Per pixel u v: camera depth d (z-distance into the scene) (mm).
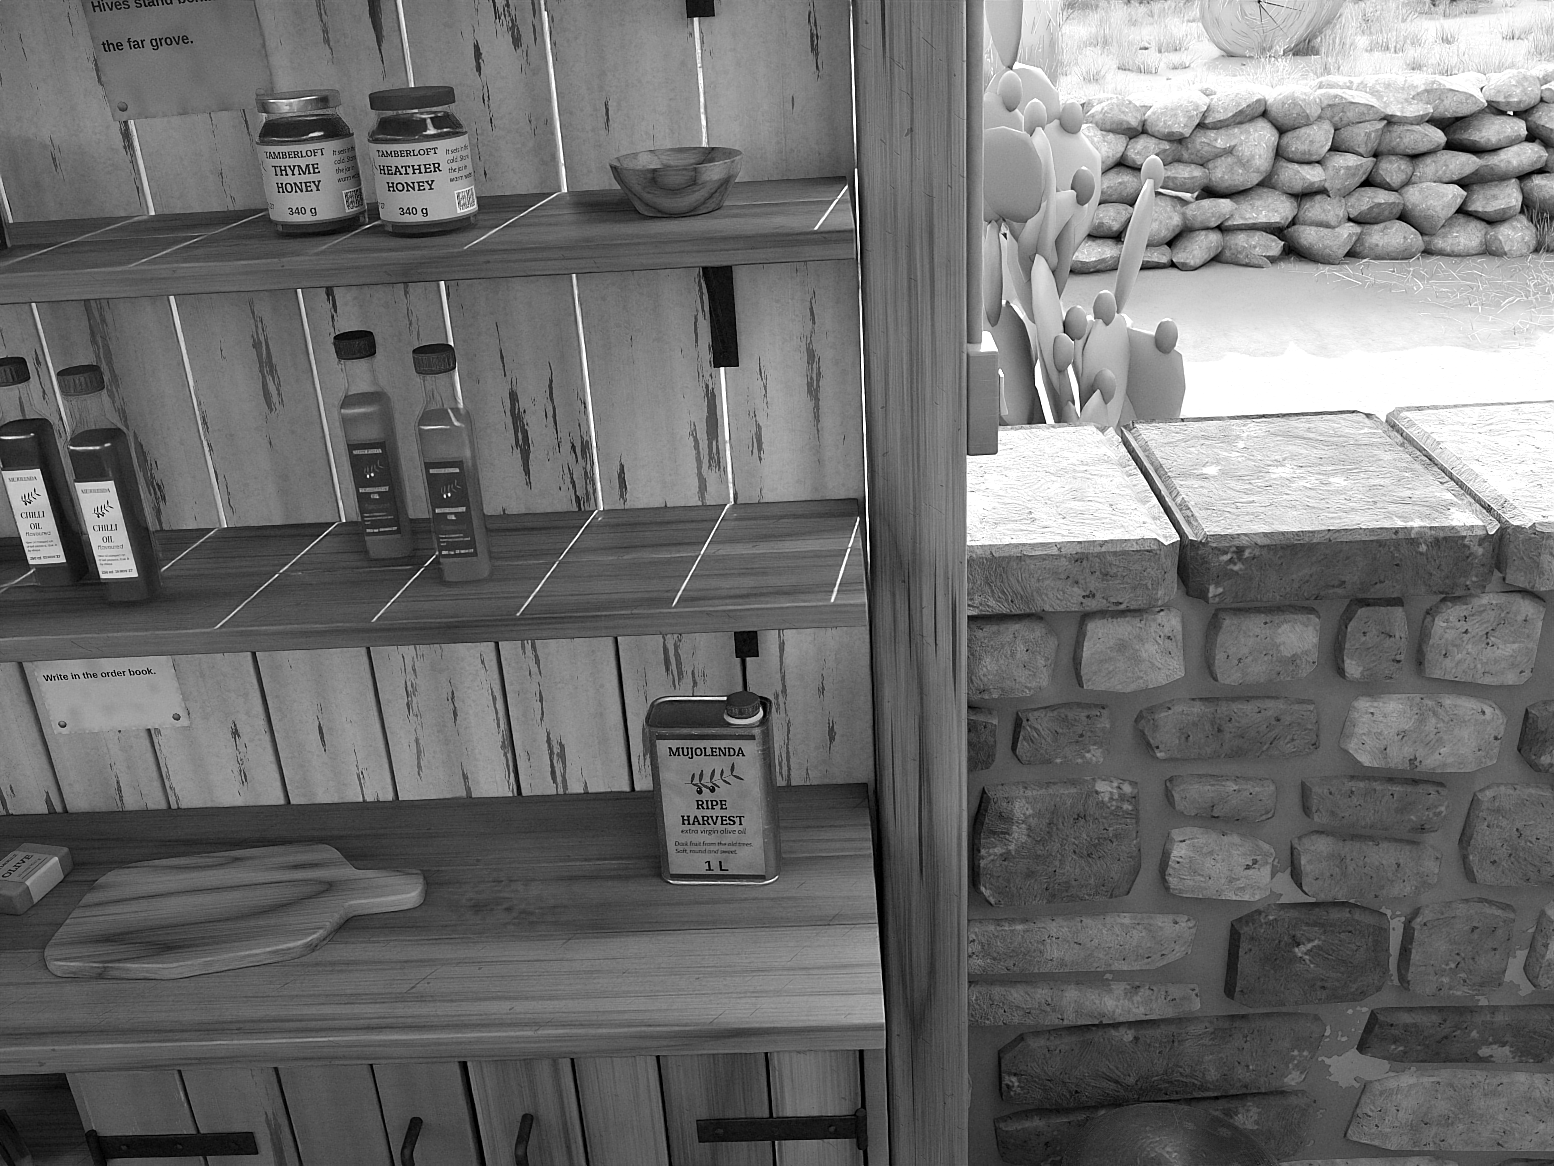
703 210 1172
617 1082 1278
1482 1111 1808
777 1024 1238
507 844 1505
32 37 1277
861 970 1294
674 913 1384
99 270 1117
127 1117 1307
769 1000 1266
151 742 1581
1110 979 1757
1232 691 1588
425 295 1365
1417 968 1712
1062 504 1603
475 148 1309
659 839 1414
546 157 1310
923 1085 1651
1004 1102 1840
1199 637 1561
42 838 1567
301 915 1386
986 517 1581
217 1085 1290
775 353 1381
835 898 1391
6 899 1433
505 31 1267
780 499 1443
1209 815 1633
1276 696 1589
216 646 1250
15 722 1569
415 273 1112
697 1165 1317
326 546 1400
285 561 1372
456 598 1273
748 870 1409
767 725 1352
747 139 1300
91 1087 1293
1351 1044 1790
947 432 1327
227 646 1250
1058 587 1509
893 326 1287
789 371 1388
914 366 1302
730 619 1229
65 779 1599
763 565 1299
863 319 1322
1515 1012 1748
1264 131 6587
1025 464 1725
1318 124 6544
